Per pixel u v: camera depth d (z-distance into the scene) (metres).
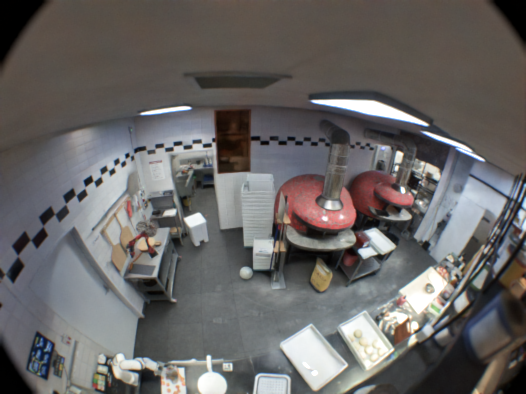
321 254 3.408
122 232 2.061
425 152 3.457
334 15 0.132
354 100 0.672
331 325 2.291
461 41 0.060
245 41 0.248
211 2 0.111
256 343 2.049
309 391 0.936
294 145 3.713
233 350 1.920
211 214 5.024
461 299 0.556
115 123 1.880
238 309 2.554
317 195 2.614
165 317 2.200
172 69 0.374
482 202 1.987
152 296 2.316
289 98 1.427
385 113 0.878
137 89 0.513
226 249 3.810
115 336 1.302
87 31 0.067
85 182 1.315
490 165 1.684
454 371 0.118
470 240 2.290
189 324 2.187
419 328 0.512
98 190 1.581
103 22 0.070
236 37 0.227
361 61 0.279
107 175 1.794
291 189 2.977
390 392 0.276
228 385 0.975
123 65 0.233
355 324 1.516
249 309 2.570
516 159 0.310
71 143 1.014
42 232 0.633
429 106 0.448
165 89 0.663
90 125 1.298
